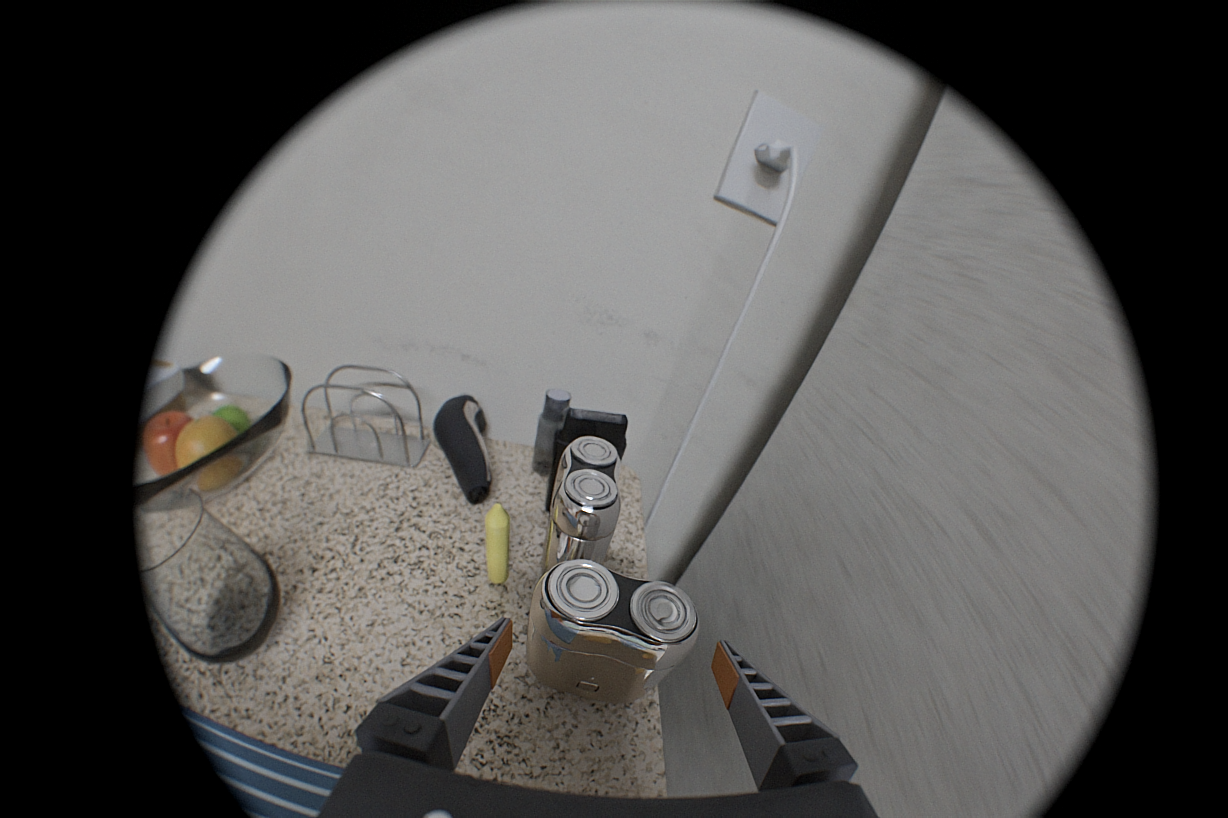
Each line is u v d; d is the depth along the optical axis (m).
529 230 0.269
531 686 0.223
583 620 0.151
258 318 0.258
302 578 0.205
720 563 0.426
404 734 0.063
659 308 0.335
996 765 0.090
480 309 0.317
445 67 0.144
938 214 0.159
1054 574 0.095
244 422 0.241
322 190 0.192
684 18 0.134
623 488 0.419
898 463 0.201
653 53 0.160
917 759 0.132
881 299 0.223
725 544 0.424
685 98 0.192
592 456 0.242
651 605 0.168
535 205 0.253
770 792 0.061
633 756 0.205
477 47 0.137
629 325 0.346
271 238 0.204
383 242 0.248
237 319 0.248
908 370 0.198
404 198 0.224
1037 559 0.104
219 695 0.115
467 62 0.145
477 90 0.167
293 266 0.234
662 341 0.361
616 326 0.346
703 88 0.184
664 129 0.212
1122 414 0.068
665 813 0.054
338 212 0.213
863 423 0.238
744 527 0.388
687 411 0.424
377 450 0.329
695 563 0.499
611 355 0.369
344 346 0.314
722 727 0.331
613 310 0.334
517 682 0.221
